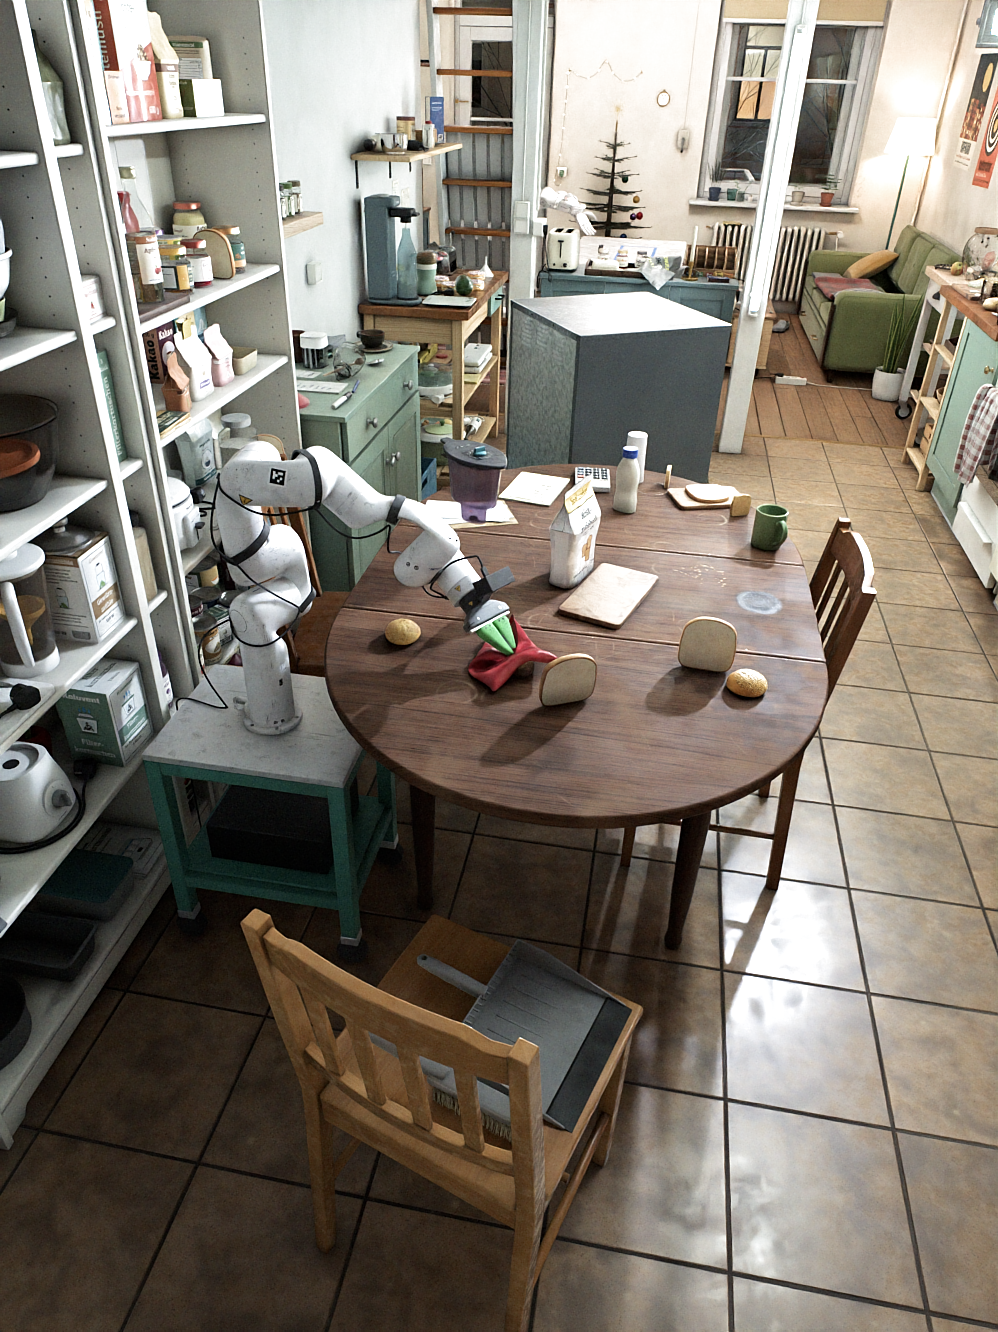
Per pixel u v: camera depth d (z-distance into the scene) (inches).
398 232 177.15
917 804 104.47
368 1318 59.96
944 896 92.69
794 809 103.24
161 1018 78.54
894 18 278.32
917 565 156.77
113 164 84.49
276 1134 70.24
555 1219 58.78
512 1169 46.39
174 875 81.54
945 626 139.23
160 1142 69.46
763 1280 62.52
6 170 60.54
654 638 76.40
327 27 131.66
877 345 242.03
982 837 100.12
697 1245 64.26
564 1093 54.39
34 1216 64.73
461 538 91.89
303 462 63.42
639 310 136.32
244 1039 77.05
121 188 86.15
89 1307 60.05
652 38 292.08
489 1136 52.31
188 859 81.88
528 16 166.07
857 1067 76.26
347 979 41.23
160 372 91.44
